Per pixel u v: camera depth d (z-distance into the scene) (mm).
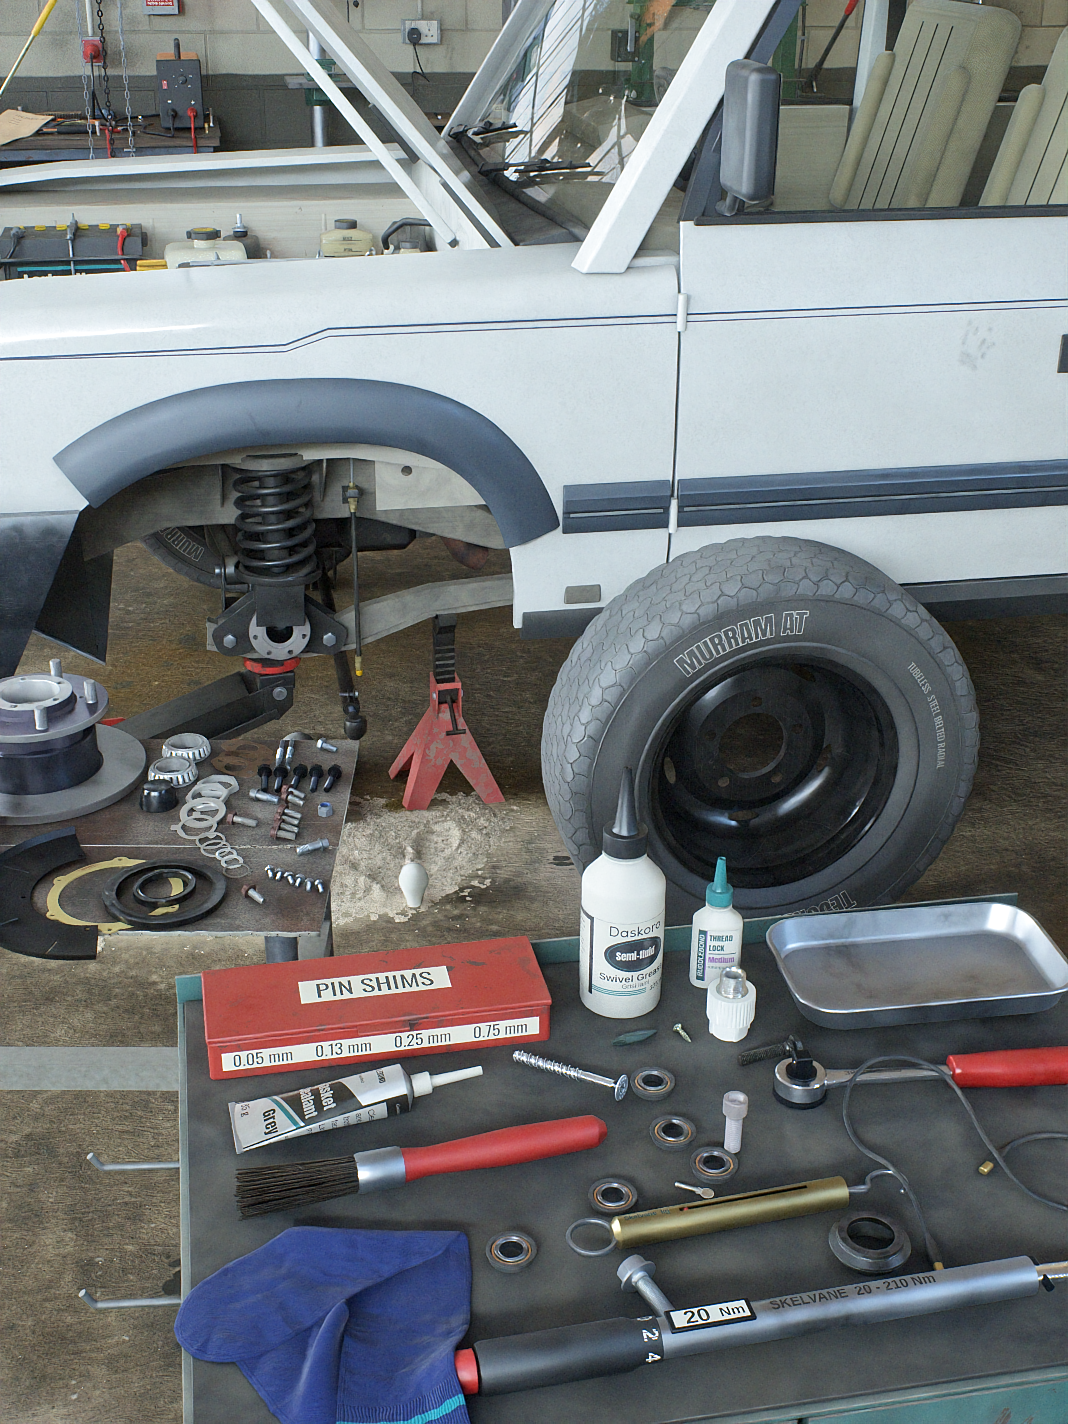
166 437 2741
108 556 3874
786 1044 1364
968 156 3879
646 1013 1422
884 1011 1373
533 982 1391
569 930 3115
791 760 3005
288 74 6658
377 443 2811
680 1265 1162
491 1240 1172
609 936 1381
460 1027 1363
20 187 4165
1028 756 3757
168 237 4037
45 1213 2440
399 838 3385
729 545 2827
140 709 3938
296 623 3250
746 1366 1083
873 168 4172
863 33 4317
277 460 3084
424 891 3171
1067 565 3212
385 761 3712
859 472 3014
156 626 4381
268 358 2744
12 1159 2543
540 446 2888
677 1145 1262
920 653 2810
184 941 3073
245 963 3011
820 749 3033
